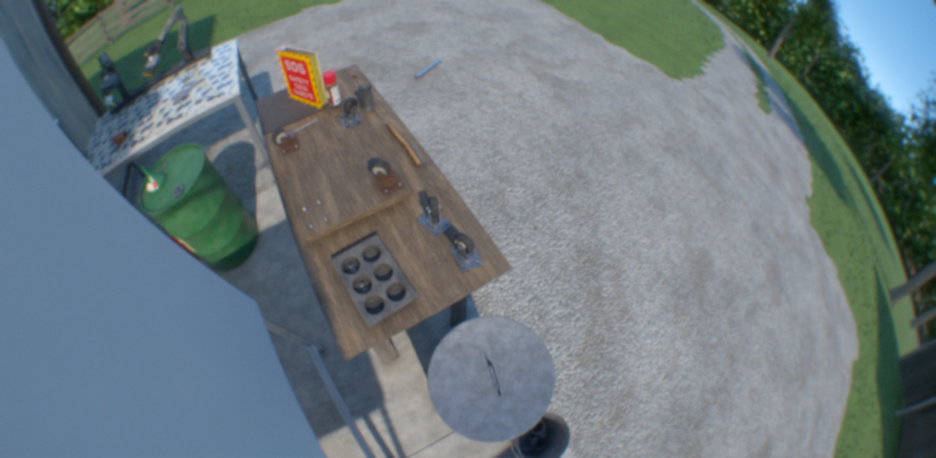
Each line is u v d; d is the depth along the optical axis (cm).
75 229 20.2
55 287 14.5
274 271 173.4
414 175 121.4
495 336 106.4
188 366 36.4
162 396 26.4
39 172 13.7
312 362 150.5
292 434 58.4
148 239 39.3
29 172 11.9
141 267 34.4
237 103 140.0
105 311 22.4
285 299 165.9
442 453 133.1
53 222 16.0
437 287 99.9
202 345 44.0
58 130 17.4
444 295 98.8
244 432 41.0
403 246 106.1
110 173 109.1
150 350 28.7
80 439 9.9
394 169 112.8
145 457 17.1
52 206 16.1
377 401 144.2
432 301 97.6
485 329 107.5
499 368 100.9
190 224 124.3
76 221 20.7
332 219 100.9
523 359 102.8
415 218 111.8
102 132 120.6
